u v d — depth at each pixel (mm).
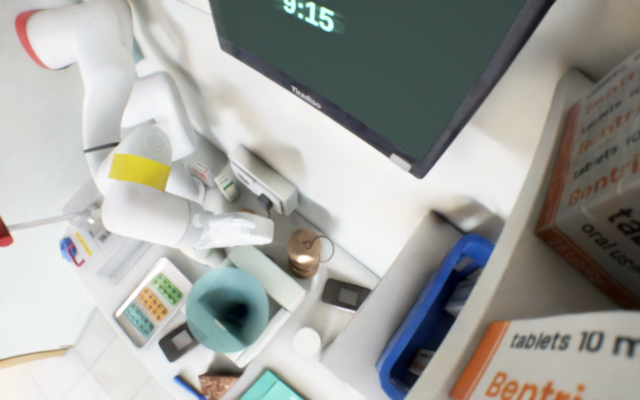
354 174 465
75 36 329
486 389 61
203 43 455
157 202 348
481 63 153
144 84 526
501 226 316
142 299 726
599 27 122
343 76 243
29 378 1278
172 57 595
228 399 651
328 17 202
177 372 665
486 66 153
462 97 181
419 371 266
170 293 740
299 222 847
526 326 65
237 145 761
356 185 488
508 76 188
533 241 95
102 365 1361
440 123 212
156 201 347
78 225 603
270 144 603
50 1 665
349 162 447
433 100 200
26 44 315
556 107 134
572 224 79
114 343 1423
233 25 283
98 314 1476
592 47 131
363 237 652
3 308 898
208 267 760
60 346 1297
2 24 606
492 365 66
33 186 868
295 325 738
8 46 630
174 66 630
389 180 410
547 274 90
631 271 72
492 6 122
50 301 1119
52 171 935
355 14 185
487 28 134
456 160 293
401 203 434
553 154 112
